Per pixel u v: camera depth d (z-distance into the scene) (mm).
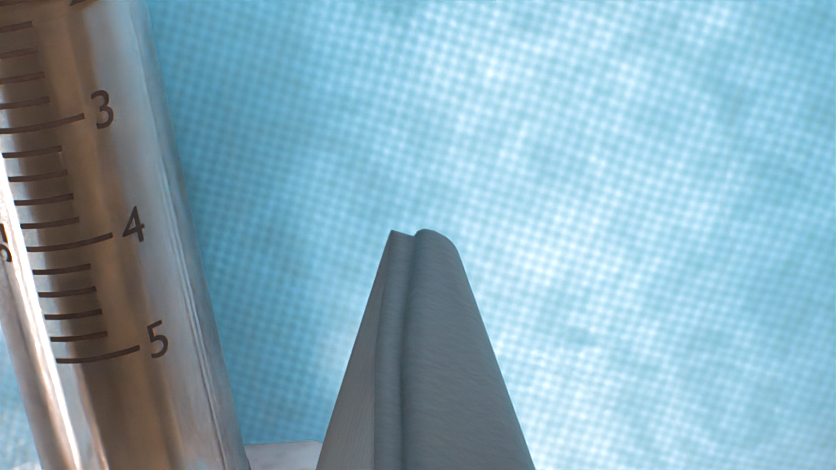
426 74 132
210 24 133
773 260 136
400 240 83
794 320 138
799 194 133
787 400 142
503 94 132
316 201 137
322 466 83
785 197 133
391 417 67
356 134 135
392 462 64
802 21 127
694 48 129
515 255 137
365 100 133
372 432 66
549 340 140
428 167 135
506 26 130
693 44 129
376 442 65
